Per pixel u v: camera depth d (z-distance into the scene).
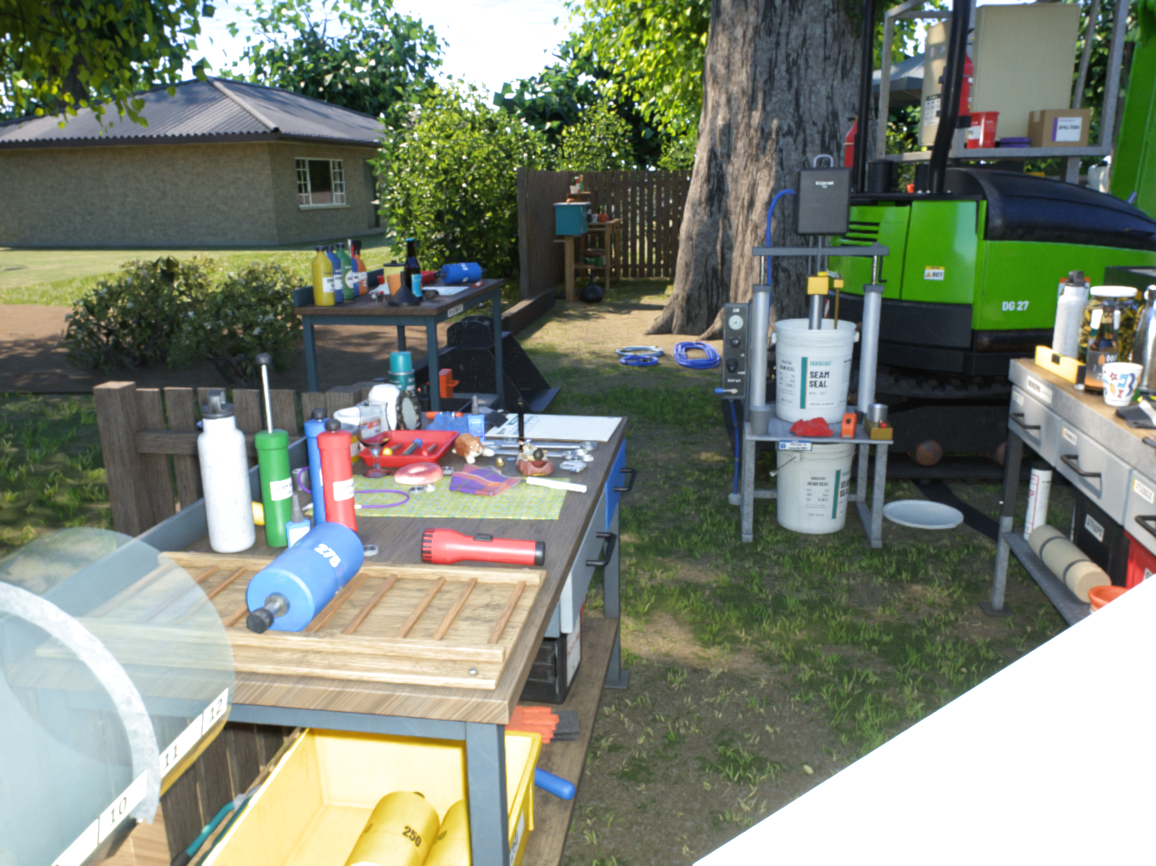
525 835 1.576
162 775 0.917
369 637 1.158
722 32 7.800
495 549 1.430
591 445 2.065
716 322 8.008
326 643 1.156
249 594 1.195
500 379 4.795
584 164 13.311
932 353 4.012
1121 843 0.849
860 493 3.787
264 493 1.514
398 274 3.962
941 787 0.931
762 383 3.558
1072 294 2.508
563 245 12.460
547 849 1.597
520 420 1.969
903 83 8.758
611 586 2.425
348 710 1.103
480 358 5.193
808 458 3.458
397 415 2.141
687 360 6.825
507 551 1.429
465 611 1.265
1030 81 4.345
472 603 1.289
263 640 1.170
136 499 2.917
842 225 3.305
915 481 4.131
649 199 12.658
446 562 1.437
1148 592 1.359
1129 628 1.252
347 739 1.685
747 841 0.860
